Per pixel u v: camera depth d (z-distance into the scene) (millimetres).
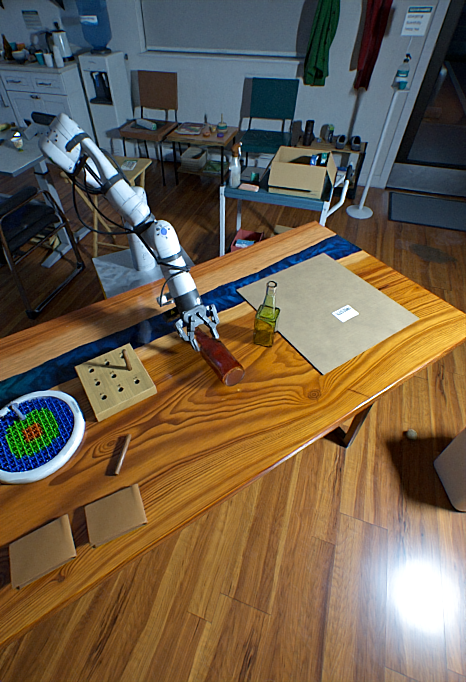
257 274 1307
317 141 3203
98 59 3177
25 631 642
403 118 3000
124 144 3443
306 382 974
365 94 2986
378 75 2871
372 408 1784
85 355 1054
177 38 3239
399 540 1382
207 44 3192
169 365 1023
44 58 3203
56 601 651
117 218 3131
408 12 2205
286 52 3035
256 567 1329
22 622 631
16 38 3652
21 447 836
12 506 766
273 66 3070
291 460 1608
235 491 797
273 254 1392
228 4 2948
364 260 1355
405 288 1238
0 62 3393
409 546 1368
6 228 2057
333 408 917
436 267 2568
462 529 1405
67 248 2758
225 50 3173
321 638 1188
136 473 810
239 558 1350
